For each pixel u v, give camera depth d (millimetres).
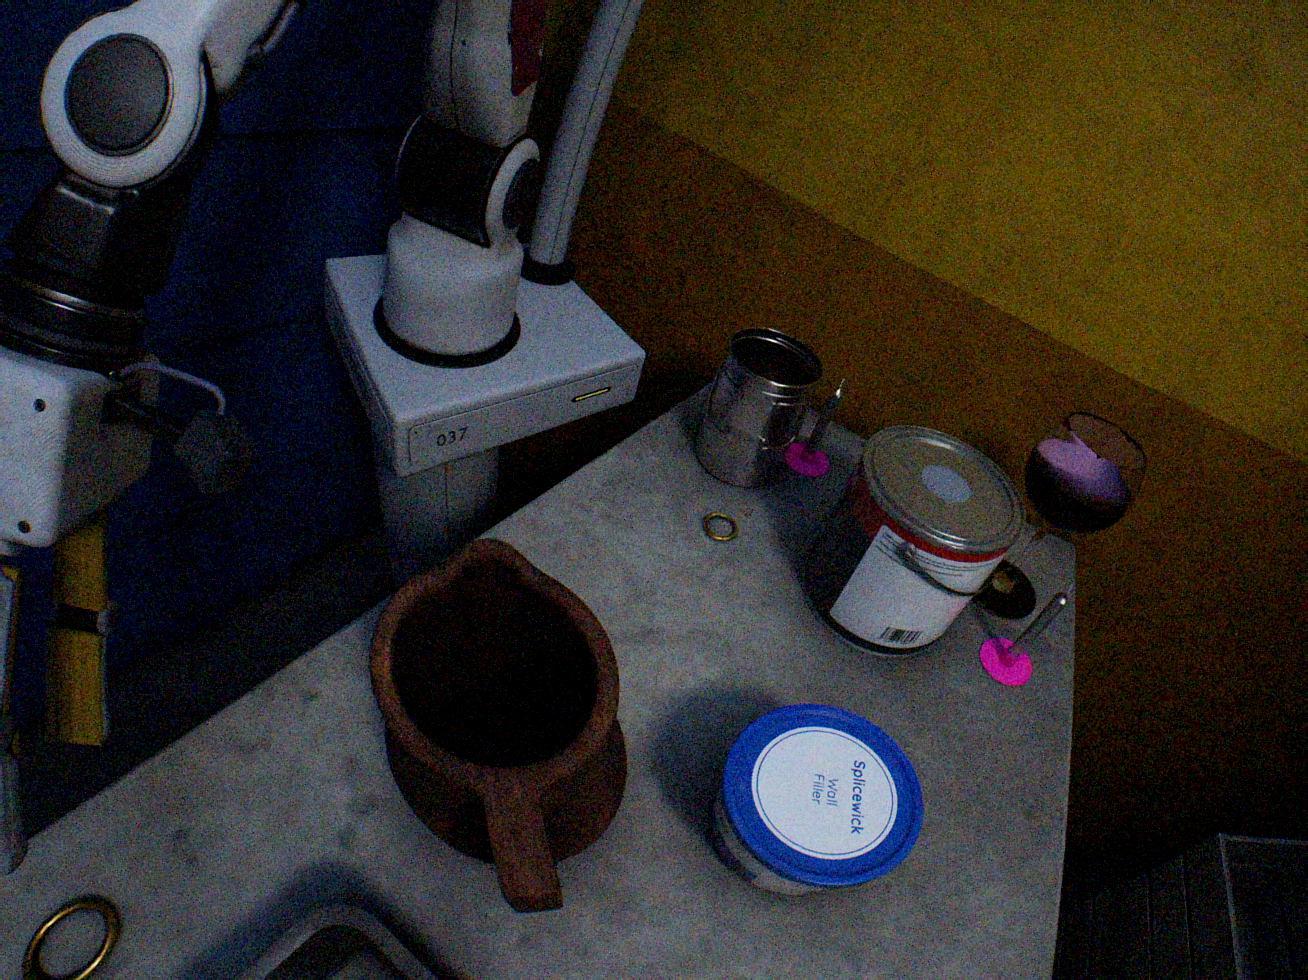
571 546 373
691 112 714
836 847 193
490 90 374
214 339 400
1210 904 436
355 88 538
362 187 614
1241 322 618
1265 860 534
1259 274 606
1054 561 640
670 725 282
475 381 436
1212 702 699
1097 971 452
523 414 481
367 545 759
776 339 592
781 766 229
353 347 379
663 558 413
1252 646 672
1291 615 654
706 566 428
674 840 206
